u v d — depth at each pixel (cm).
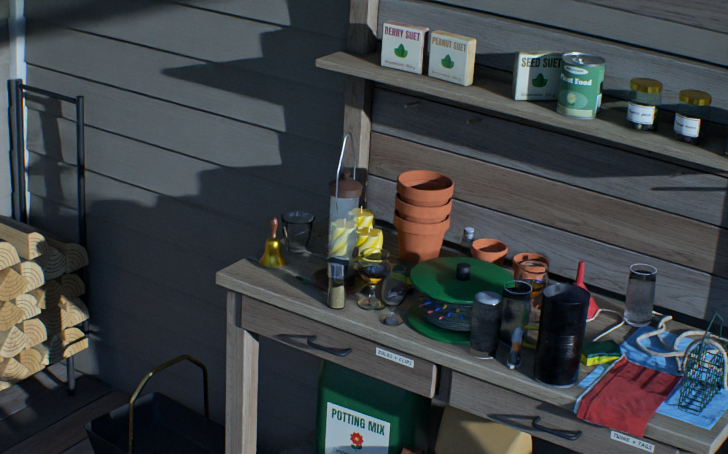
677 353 295.6
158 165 406.9
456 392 297.7
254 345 334.9
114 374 447.9
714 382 278.3
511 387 287.4
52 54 418.7
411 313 310.3
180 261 414.0
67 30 412.7
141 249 422.2
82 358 455.2
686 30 300.2
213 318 413.4
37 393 441.4
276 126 375.6
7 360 407.4
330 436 354.0
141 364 439.4
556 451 356.3
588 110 304.1
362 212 340.3
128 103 406.5
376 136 354.3
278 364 403.1
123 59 402.0
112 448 395.4
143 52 396.9
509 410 291.0
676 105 304.1
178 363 428.0
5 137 433.8
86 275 432.6
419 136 346.7
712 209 306.8
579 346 280.8
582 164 322.7
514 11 323.3
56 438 416.8
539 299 322.8
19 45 423.2
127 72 402.3
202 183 398.6
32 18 418.7
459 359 293.0
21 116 427.3
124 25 397.2
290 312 318.1
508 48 324.3
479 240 333.7
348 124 352.9
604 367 292.4
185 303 418.6
